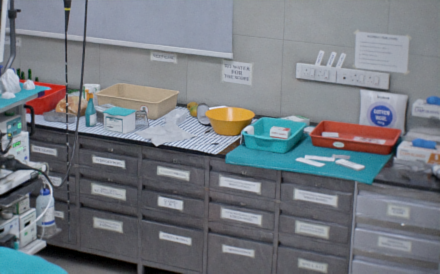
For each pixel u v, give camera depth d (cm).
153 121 576.3
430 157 502.3
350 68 562.7
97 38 622.5
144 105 578.0
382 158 517.0
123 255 565.9
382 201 490.8
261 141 524.8
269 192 516.8
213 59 598.6
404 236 491.2
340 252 510.1
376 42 552.6
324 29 564.3
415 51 544.2
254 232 525.8
